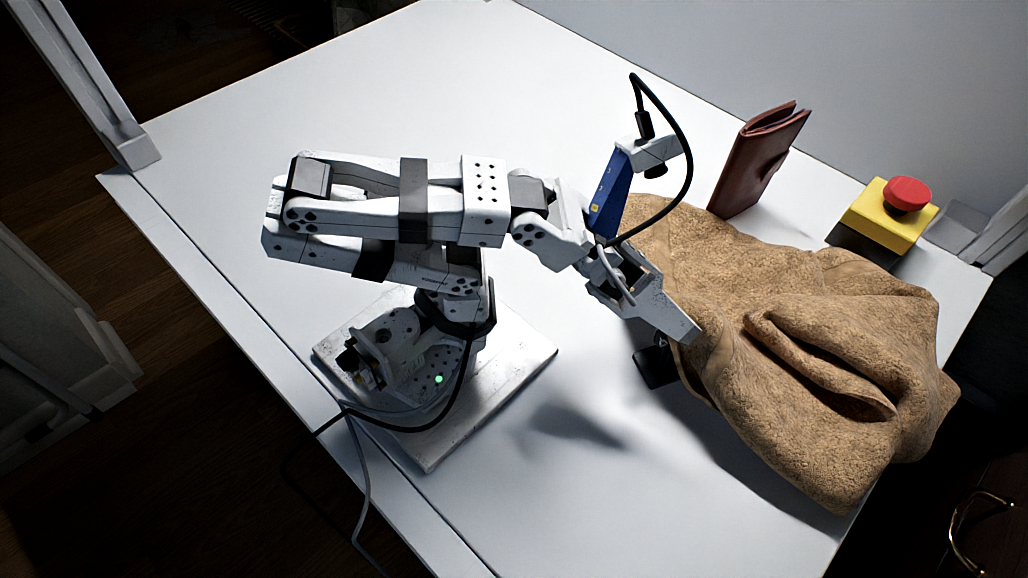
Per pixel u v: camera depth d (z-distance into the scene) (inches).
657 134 14.10
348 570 41.06
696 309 16.98
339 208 12.40
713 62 27.62
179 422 47.25
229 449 46.03
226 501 43.63
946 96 21.59
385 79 29.45
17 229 59.04
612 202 14.61
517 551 16.21
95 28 81.72
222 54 78.86
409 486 17.31
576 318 21.01
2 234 42.53
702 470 17.77
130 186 24.47
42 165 64.76
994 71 20.12
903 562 29.36
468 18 33.26
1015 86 19.95
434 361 18.62
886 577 29.78
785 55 24.98
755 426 16.72
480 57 30.91
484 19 33.25
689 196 25.01
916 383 16.84
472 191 13.03
